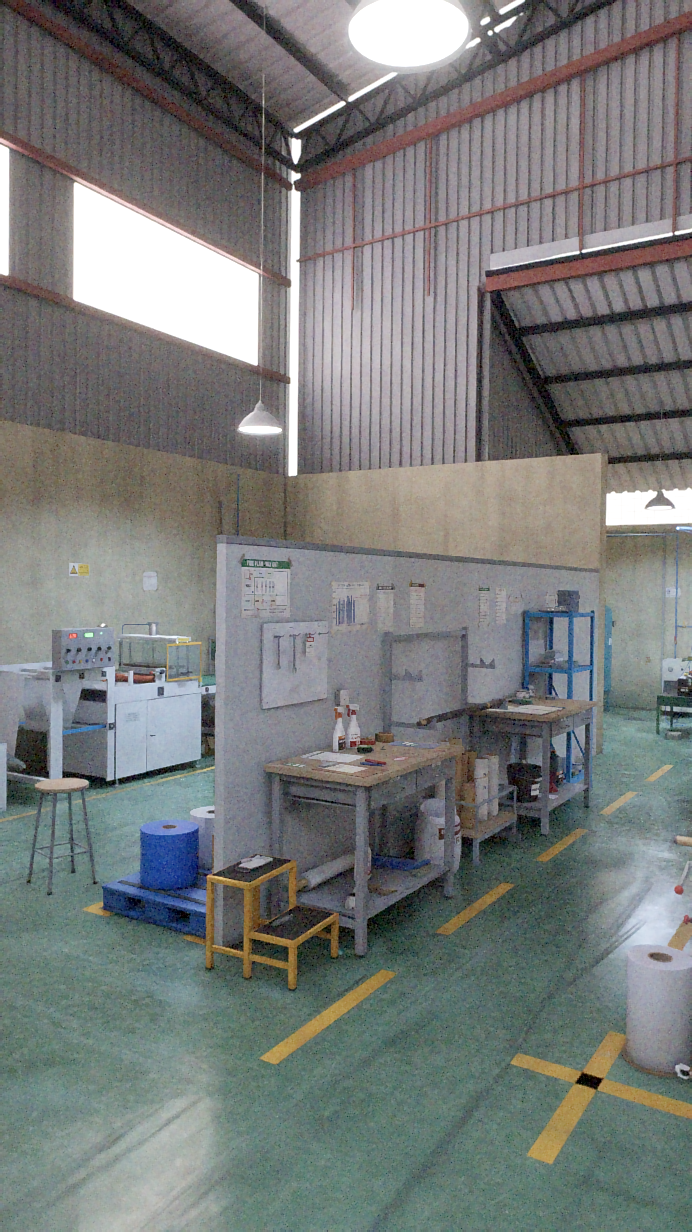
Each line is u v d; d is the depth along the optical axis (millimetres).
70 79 8893
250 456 11489
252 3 9768
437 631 6333
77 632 7378
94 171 9180
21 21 8391
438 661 6357
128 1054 3391
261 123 11529
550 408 12159
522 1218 2528
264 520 11557
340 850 5283
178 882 4840
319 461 11943
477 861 5766
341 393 11764
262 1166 2743
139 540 9666
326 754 4852
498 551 10331
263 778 4623
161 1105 3059
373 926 4711
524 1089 3184
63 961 4226
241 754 4464
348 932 4625
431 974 4130
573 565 9866
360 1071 3290
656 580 13554
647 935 4632
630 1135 2921
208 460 10782
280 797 4558
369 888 4687
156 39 9893
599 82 9913
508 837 6383
